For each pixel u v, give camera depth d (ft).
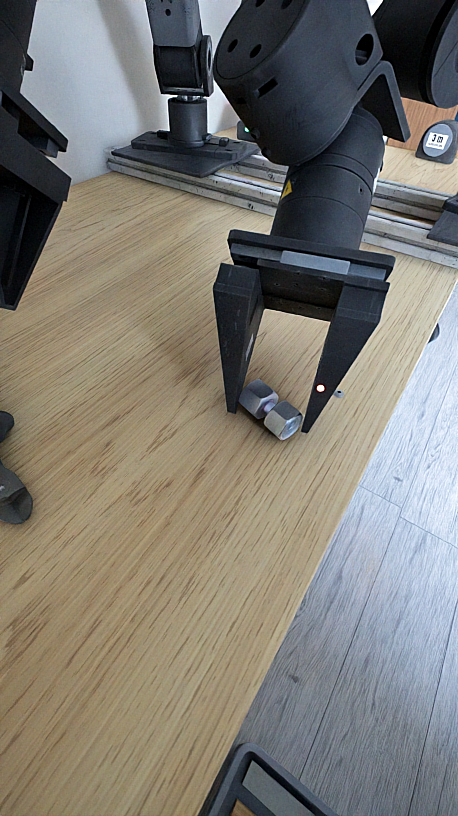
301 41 0.548
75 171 2.044
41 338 1.138
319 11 0.544
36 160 0.640
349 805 2.286
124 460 0.853
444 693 2.657
